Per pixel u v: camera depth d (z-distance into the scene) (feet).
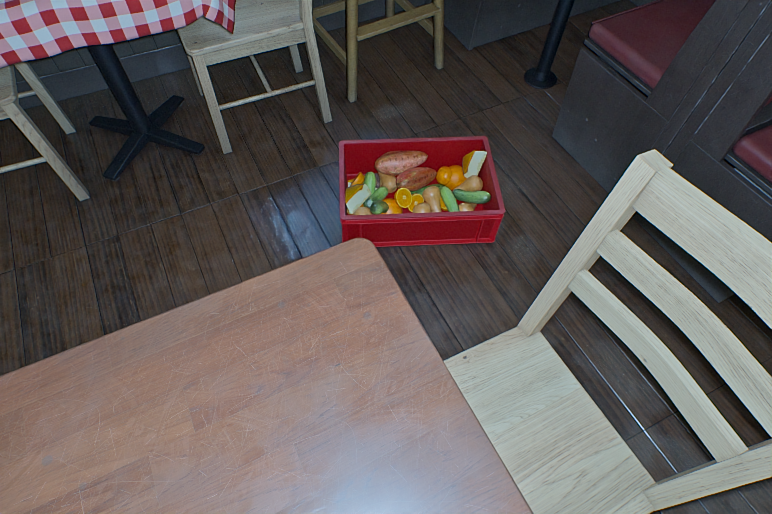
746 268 2.063
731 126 4.553
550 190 6.248
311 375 2.336
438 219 5.371
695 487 2.593
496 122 6.936
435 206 5.846
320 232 5.844
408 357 2.391
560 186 6.286
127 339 2.429
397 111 7.050
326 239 5.793
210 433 2.187
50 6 3.974
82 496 2.050
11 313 5.220
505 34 7.996
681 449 4.542
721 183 4.837
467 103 7.153
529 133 6.818
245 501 2.041
